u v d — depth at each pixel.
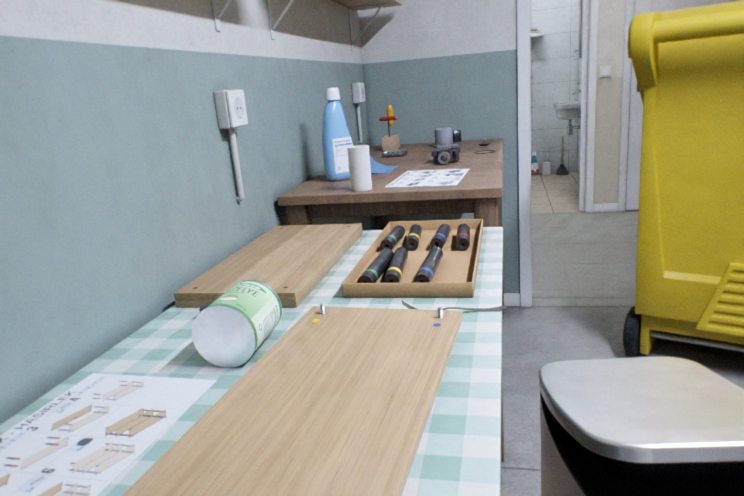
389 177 1.876
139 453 0.679
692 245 2.123
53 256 0.884
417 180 1.771
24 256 0.833
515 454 1.837
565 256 3.731
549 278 3.360
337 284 1.203
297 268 1.232
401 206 1.662
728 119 1.952
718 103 1.955
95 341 0.969
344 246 1.418
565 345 2.531
